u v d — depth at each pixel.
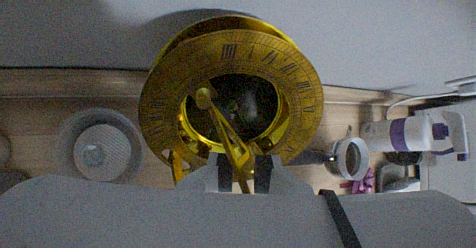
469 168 0.459
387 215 0.071
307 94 0.139
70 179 0.080
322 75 0.316
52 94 0.230
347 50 0.221
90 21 0.131
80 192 0.074
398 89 0.451
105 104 0.263
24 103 0.215
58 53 0.168
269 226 0.067
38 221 0.057
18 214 0.057
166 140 0.146
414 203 0.076
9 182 0.181
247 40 0.112
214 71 0.120
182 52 0.111
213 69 0.120
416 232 0.062
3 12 0.095
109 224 0.062
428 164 0.568
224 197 0.080
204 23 0.131
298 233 0.065
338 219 0.066
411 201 0.077
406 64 0.270
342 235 0.058
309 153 0.319
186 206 0.074
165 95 0.125
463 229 0.059
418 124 0.368
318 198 0.081
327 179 0.424
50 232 0.054
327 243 0.061
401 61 0.257
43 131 0.224
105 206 0.069
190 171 0.168
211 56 0.115
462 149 0.302
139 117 0.131
